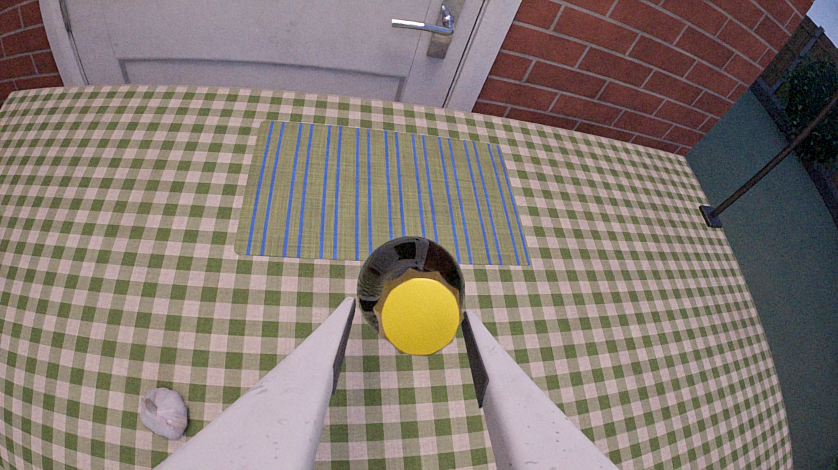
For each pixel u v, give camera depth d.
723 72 0.861
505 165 0.717
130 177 0.505
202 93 0.632
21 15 0.477
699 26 0.742
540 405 0.115
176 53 0.707
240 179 0.557
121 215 0.470
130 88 0.597
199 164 0.551
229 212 0.522
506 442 0.102
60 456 0.279
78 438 0.303
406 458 0.409
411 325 0.108
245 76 0.805
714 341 0.622
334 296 0.499
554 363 0.523
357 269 0.528
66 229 0.430
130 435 0.332
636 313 0.610
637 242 0.706
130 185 0.498
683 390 0.546
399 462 0.405
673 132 1.072
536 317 0.558
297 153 0.609
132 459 0.318
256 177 0.564
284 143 0.614
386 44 0.776
